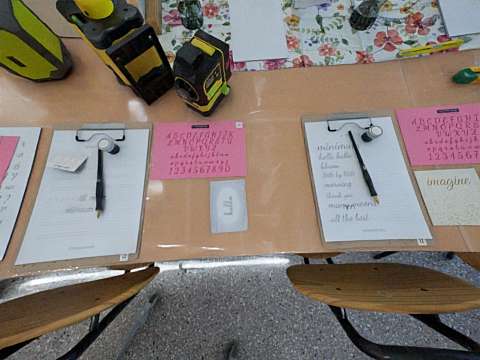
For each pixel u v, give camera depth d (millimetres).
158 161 475
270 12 601
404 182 459
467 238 433
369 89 535
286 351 1007
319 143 485
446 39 573
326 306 1059
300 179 465
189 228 433
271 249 422
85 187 452
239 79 544
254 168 472
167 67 489
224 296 1067
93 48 451
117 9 390
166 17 599
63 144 481
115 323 1039
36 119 504
